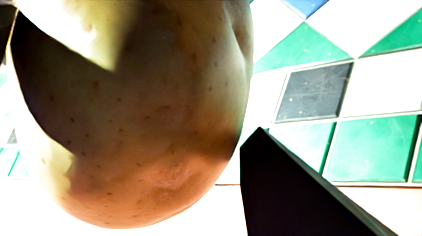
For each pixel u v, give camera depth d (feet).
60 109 0.309
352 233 0.316
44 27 0.302
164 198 0.375
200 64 0.306
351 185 0.882
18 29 0.325
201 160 0.352
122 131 0.306
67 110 0.307
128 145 0.313
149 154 0.321
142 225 0.423
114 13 0.288
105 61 0.289
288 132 1.016
